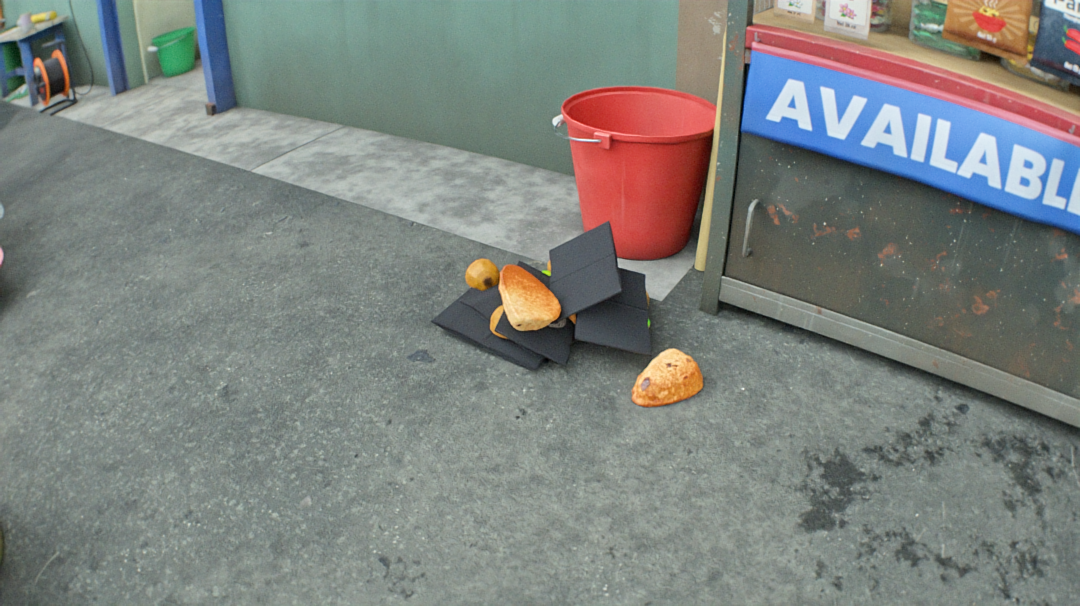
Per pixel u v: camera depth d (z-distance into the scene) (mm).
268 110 2078
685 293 1144
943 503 735
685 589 677
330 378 976
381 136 1800
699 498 783
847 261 915
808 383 945
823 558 693
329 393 949
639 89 1289
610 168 1122
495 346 1009
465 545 735
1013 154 673
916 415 873
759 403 915
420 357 1016
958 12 671
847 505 754
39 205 1606
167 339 1057
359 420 904
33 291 1203
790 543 716
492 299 1087
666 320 1081
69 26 2838
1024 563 633
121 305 1147
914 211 819
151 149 1886
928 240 824
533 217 1376
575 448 859
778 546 714
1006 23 634
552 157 1548
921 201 806
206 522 744
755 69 833
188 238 1360
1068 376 760
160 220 1446
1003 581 619
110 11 2430
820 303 973
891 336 918
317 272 1223
